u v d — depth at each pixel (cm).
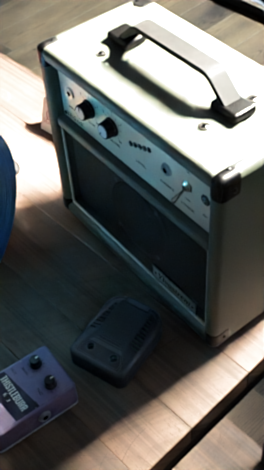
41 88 126.5
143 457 77.6
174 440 78.7
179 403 81.8
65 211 104.6
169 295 88.5
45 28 285.3
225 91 71.0
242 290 80.2
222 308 79.6
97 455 78.1
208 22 281.1
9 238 101.5
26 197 107.2
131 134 77.7
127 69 78.3
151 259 88.7
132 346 84.0
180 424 80.0
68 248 99.5
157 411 81.3
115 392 83.3
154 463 77.1
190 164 67.5
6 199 95.4
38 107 122.6
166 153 70.3
